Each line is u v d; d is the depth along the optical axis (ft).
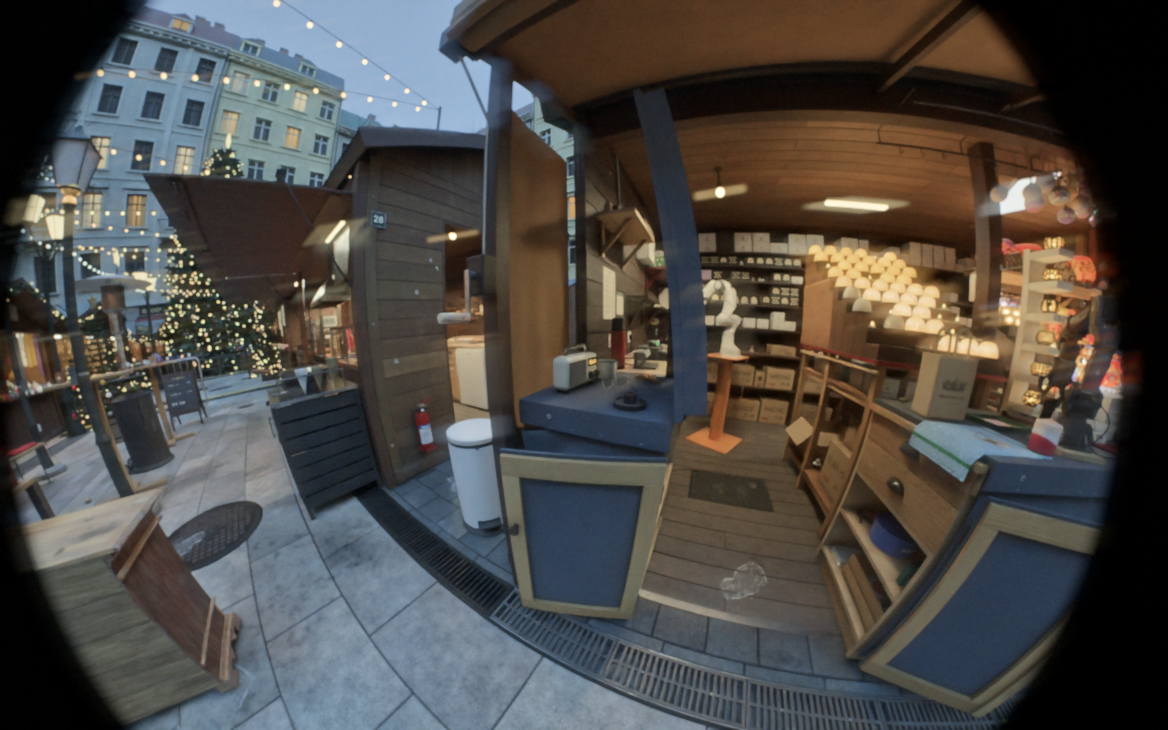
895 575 1.303
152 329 12.855
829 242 6.542
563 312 3.833
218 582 1.779
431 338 6.065
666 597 2.854
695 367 1.766
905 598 0.998
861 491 2.354
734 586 2.801
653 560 3.554
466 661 2.016
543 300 3.410
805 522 3.635
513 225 2.630
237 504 3.452
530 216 2.921
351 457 4.632
